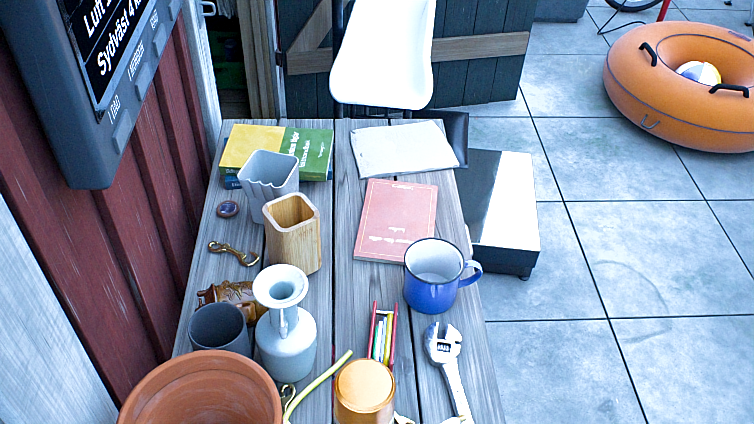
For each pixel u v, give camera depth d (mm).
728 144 2484
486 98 2774
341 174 1133
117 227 743
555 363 1855
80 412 600
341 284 950
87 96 557
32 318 509
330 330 889
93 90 566
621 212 2338
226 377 699
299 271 746
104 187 611
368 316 909
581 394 1783
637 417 1735
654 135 2699
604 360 1868
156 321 896
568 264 2143
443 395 820
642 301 2034
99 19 578
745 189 2458
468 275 971
